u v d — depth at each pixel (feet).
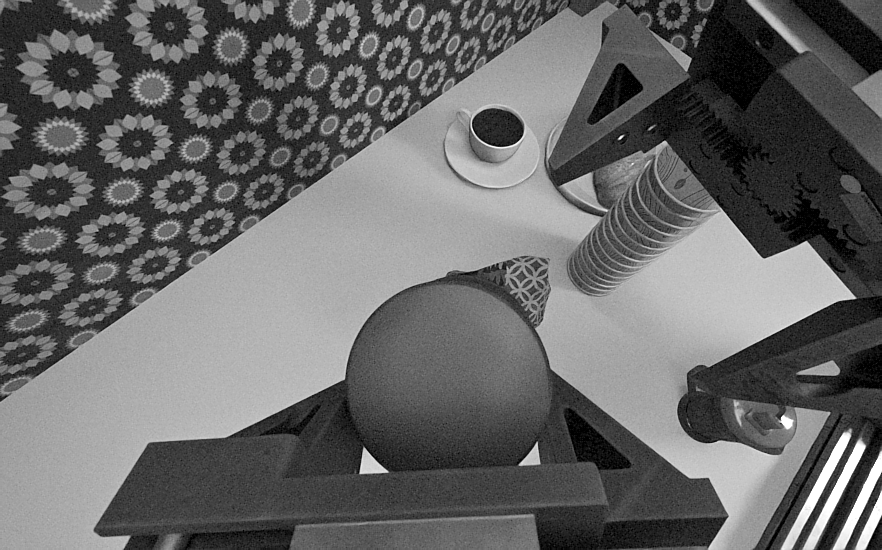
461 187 2.055
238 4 1.164
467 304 0.352
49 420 1.530
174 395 1.595
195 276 1.780
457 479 0.232
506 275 1.549
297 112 1.604
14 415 1.528
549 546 0.244
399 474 0.238
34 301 1.352
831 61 0.309
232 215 1.743
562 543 0.242
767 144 0.354
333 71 1.590
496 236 1.966
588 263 1.736
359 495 0.230
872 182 0.279
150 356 1.642
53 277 1.341
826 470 1.579
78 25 0.942
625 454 0.319
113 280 1.527
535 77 2.377
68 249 1.310
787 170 0.350
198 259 1.781
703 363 1.807
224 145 1.464
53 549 1.387
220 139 1.434
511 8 2.176
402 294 0.360
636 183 1.351
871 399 0.293
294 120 1.621
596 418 0.348
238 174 1.607
